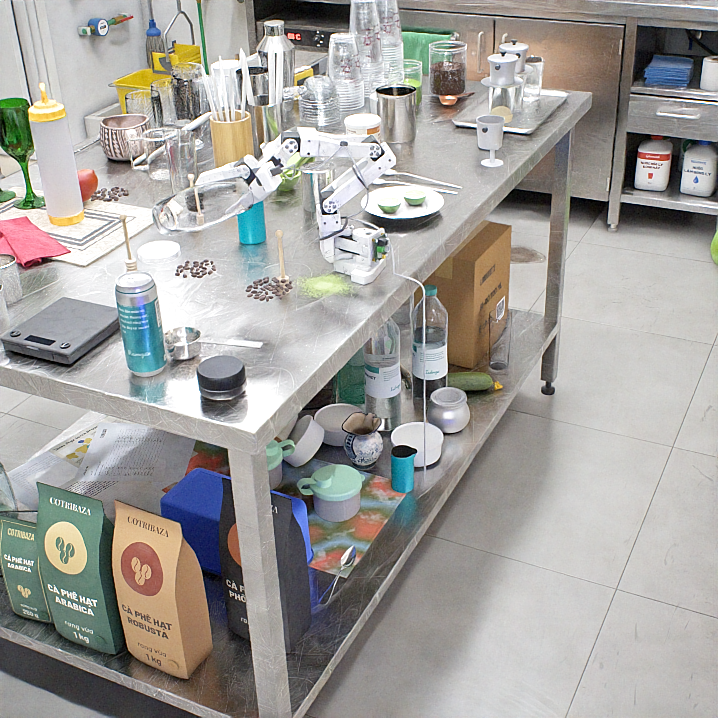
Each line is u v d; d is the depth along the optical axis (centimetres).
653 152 389.3
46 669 220.0
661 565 241.4
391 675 215.6
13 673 219.3
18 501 230.9
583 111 260.1
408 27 399.1
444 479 232.8
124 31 515.6
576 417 295.0
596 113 382.4
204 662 188.4
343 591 203.1
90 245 191.1
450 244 191.8
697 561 242.2
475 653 220.0
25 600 196.4
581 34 371.4
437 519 258.3
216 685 183.7
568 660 217.5
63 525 181.2
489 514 259.3
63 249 189.3
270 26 248.9
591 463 276.1
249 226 188.3
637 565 241.7
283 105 225.7
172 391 147.4
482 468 275.8
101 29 490.0
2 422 302.2
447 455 240.6
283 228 196.1
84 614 186.7
